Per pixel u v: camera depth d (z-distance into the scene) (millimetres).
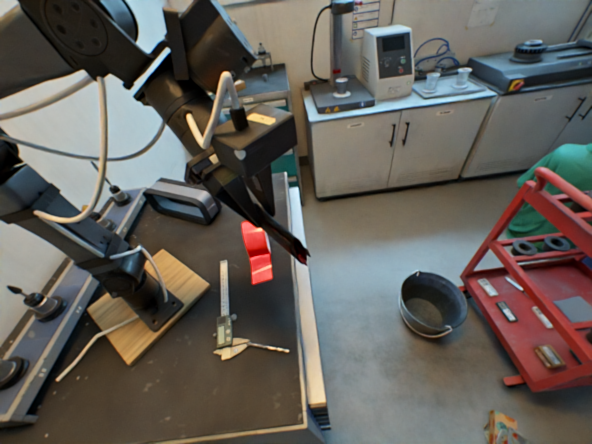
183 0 1635
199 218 742
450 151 1899
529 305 1248
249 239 562
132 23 244
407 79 1666
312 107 1777
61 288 561
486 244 1154
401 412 1143
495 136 1838
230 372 447
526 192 916
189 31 228
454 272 1609
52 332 487
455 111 1671
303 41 1889
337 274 1692
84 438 402
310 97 1921
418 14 1831
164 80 253
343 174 1969
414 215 1998
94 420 418
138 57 227
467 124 1748
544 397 1126
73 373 475
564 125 1821
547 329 1163
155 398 431
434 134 1782
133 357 471
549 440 1029
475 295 1282
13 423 408
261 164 214
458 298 1284
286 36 1858
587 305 1211
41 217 331
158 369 464
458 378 1210
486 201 2021
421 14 1832
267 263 601
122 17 226
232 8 1718
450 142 1842
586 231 737
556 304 1232
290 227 692
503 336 1126
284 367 443
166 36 229
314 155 1822
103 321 531
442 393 1176
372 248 1814
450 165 1996
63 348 512
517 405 1117
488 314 1205
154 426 403
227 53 238
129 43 219
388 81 1665
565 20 1937
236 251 646
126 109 1066
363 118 1651
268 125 207
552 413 1086
